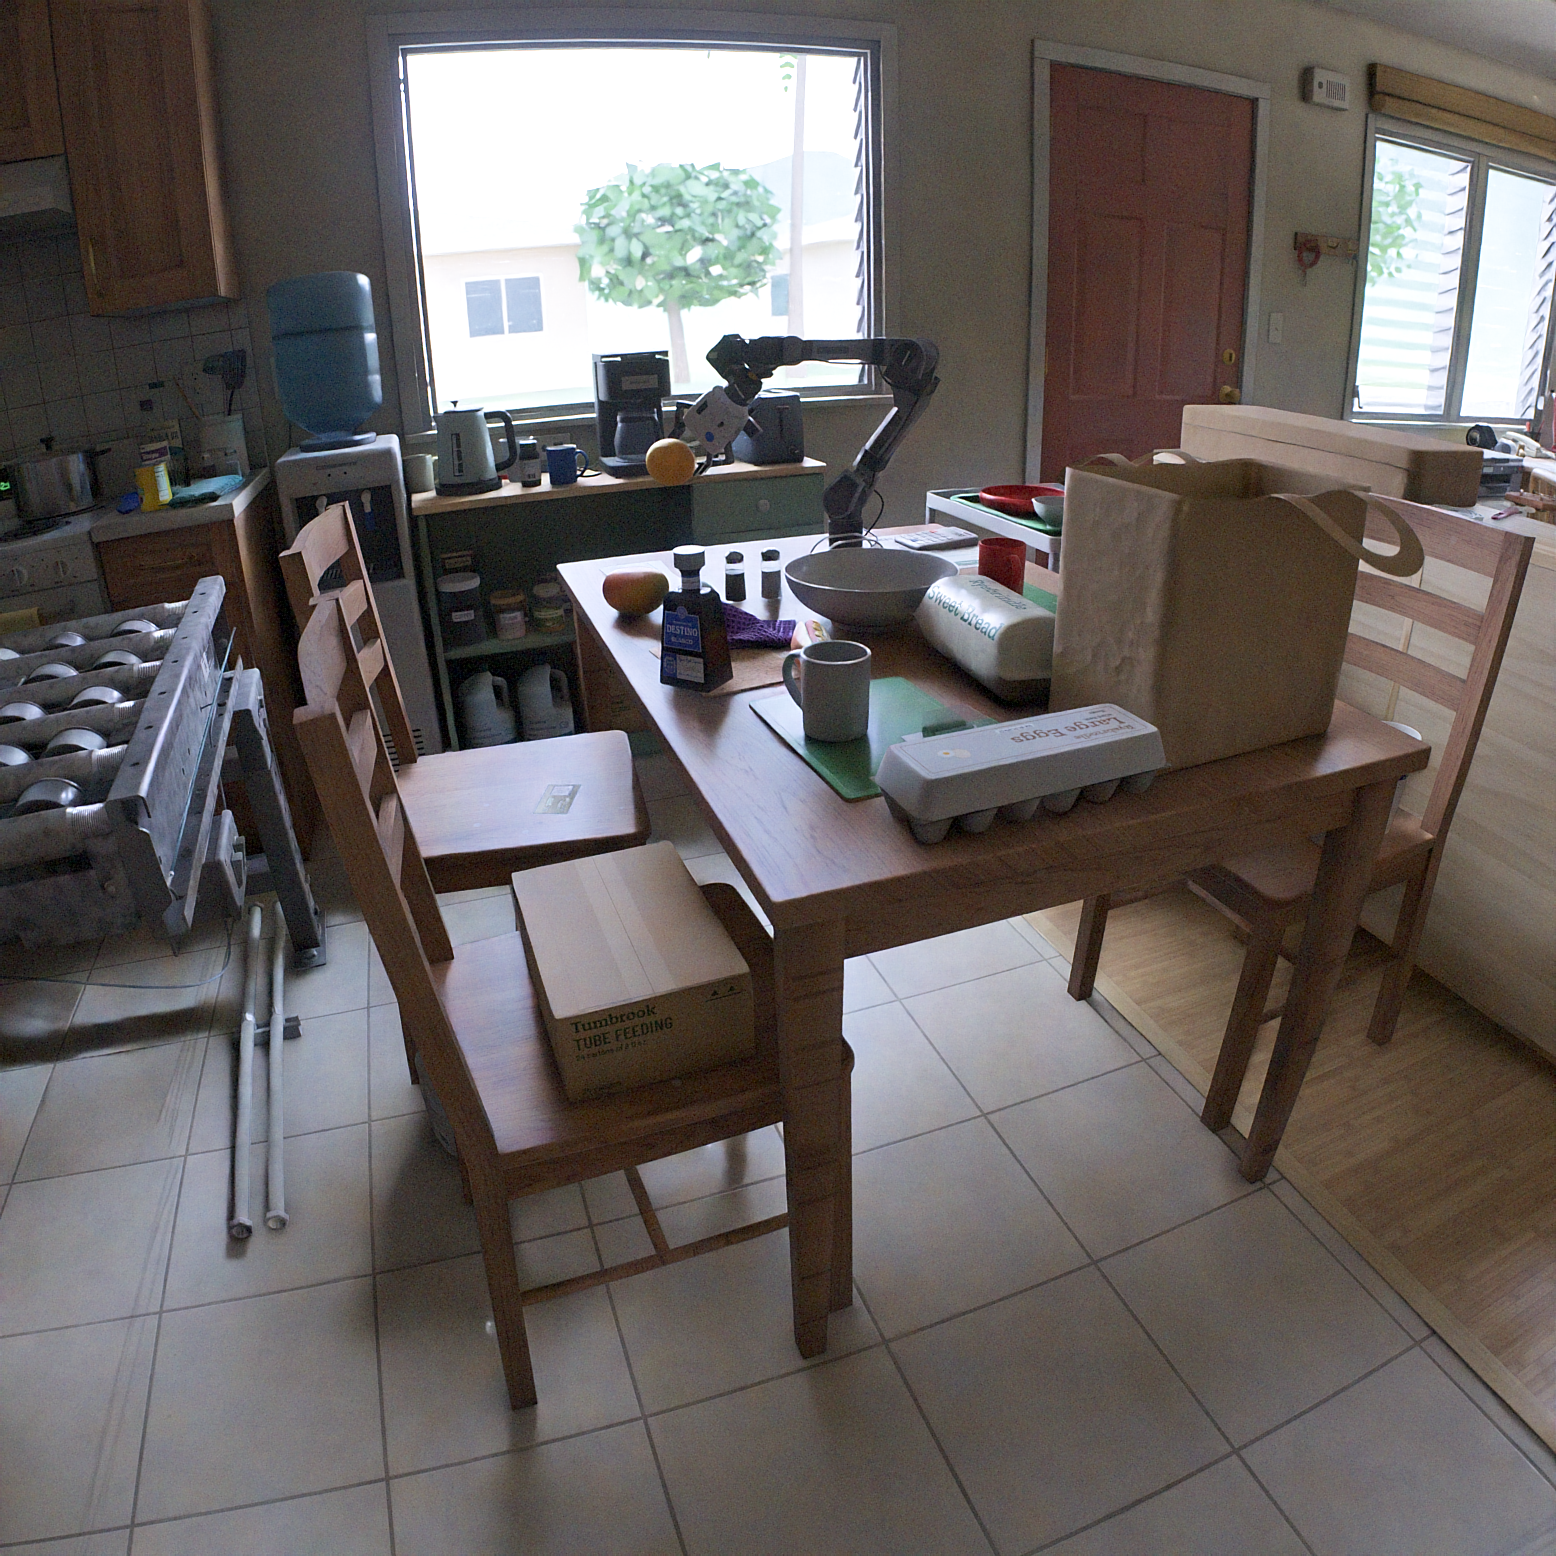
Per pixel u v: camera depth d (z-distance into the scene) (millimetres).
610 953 1086
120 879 1066
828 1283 1146
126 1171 1477
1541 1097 1493
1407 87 3099
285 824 1897
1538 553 1387
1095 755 947
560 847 1558
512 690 3018
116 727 1267
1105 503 1006
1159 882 2211
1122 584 1008
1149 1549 939
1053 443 3297
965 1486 1033
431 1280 1321
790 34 2493
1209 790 1002
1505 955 1561
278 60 2124
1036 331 3092
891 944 962
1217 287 3257
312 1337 1222
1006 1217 1404
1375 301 3509
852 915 931
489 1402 1148
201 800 1409
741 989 1055
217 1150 1534
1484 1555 865
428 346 2570
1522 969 1528
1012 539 1608
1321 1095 1569
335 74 2186
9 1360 1133
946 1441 1089
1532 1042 1524
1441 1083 1558
